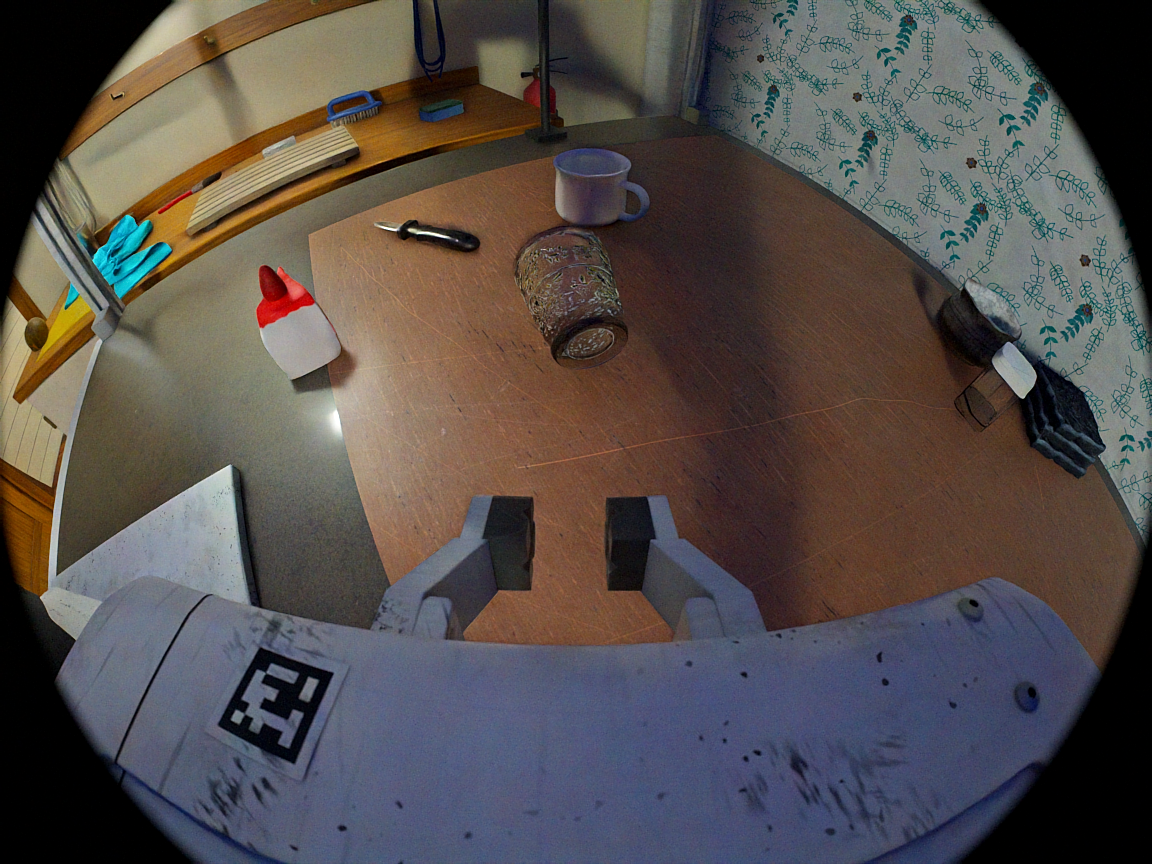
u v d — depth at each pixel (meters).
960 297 0.349
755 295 0.410
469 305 0.390
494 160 0.598
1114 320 0.231
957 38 0.246
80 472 0.268
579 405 0.327
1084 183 0.200
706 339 0.370
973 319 0.330
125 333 0.398
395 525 0.269
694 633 0.063
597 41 1.083
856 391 0.342
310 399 0.328
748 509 0.280
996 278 0.400
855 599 0.240
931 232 0.471
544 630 0.235
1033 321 0.365
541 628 0.236
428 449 0.303
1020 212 0.317
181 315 0.407
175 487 0.273
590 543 0.267
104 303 0.382
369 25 0.732
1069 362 0.324
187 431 0.306
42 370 0.401
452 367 0.347
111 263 0.531
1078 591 0.208
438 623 0.064
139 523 0.236
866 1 0.319
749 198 0.544
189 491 0.257
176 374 0.347
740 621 0.064
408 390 0.333
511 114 0.795
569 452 0.304
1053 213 0.268
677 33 1.016
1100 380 0.277
